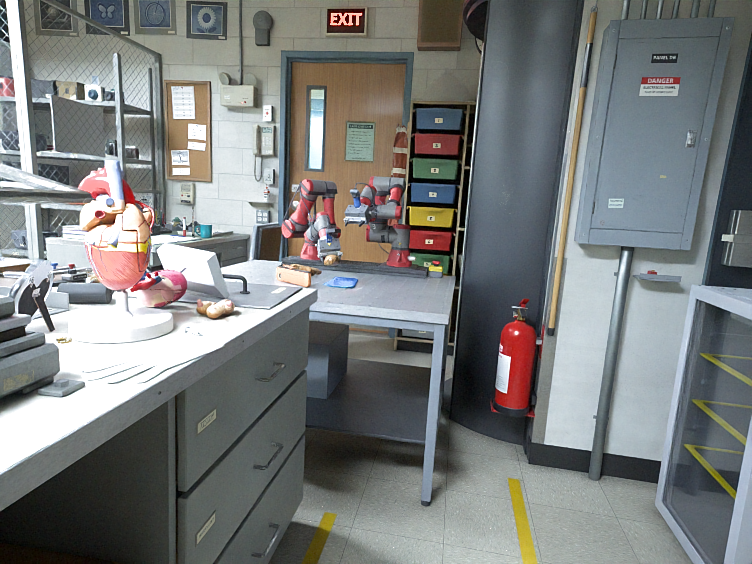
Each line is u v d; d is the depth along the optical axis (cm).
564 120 194.5
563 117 197.1
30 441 54.1
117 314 94.5
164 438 82.4
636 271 189.8
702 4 172.1
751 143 167.0
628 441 201.2
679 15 173.7
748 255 167.5
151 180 385.7
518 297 216.6
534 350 201.0
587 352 198.1
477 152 223.6
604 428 196.2
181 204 401.4
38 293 92.7
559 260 191.4
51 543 90.1
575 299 195.5
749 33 171.2
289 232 236.4
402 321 166.6
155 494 84.5
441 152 326.0
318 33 359.9
